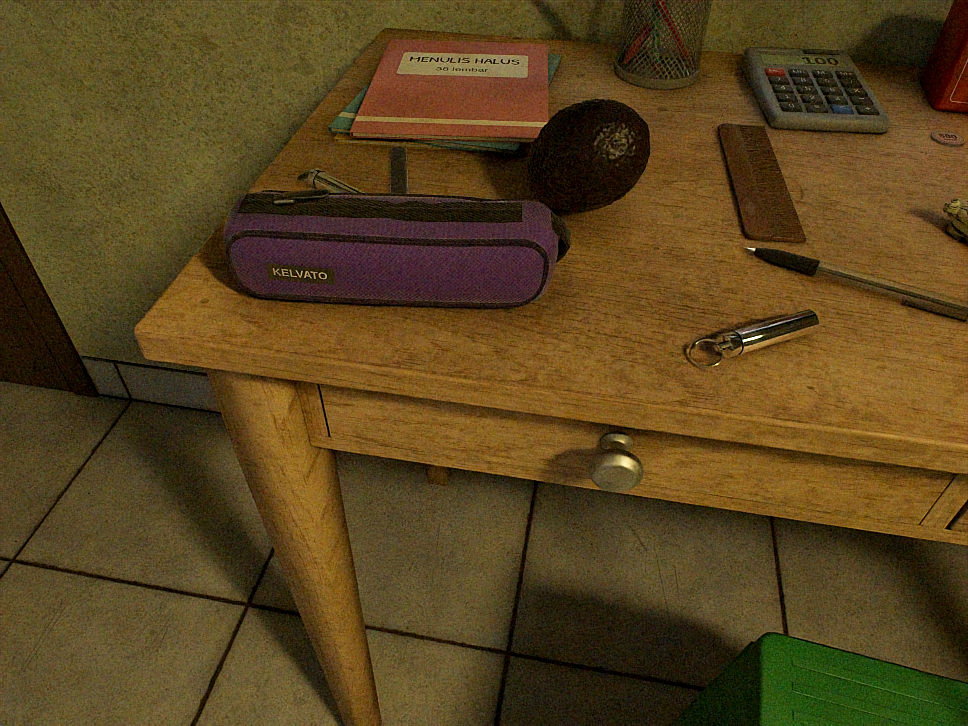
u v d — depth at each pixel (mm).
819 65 675
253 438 504
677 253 479
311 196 411
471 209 413
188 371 1308
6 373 1396
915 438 362
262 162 969
